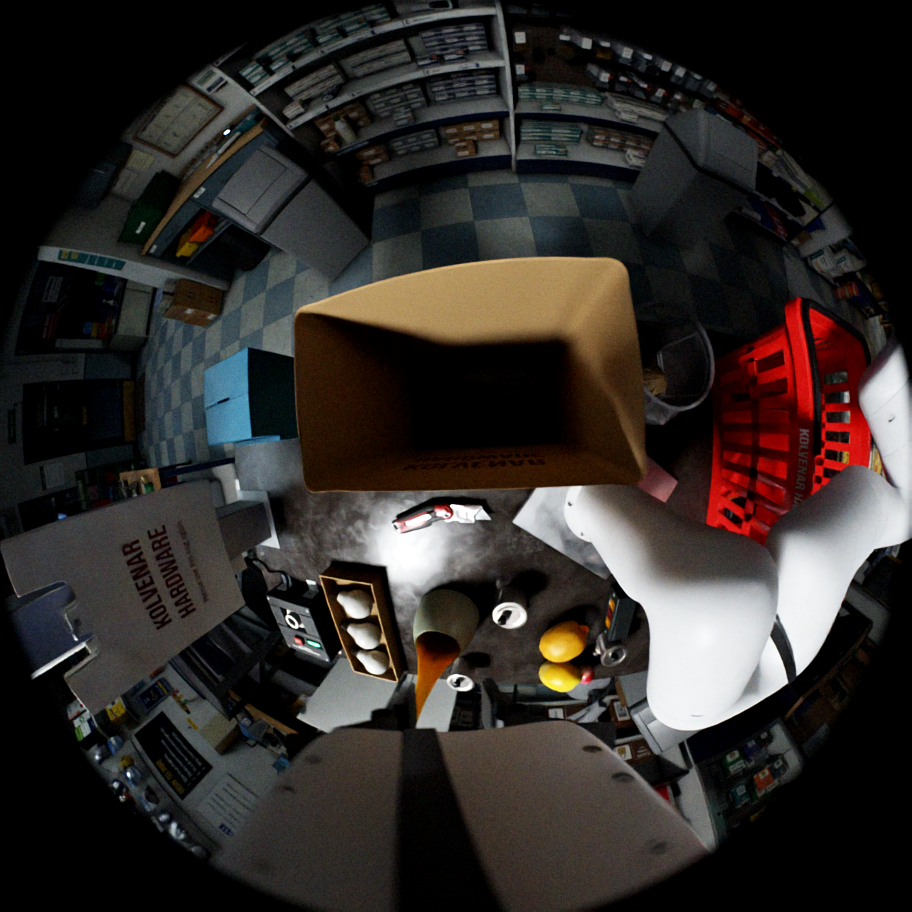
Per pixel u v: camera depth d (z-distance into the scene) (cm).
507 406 37.8
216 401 28.5
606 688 68.7
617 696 123.9
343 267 120.2
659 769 62.4
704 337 28.3
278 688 154.4
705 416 30.8
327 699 115.1
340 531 47.8
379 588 46.3
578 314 20.3
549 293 16.6
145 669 14.2
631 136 48.2
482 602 44.3
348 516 46.8
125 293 127.1
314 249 95.6
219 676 74.9
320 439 19.5
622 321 13.1
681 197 46.6
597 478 14.9
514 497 39.9
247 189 48.1
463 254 109.8
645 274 91.4
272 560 54.6
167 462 199.5
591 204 88.2
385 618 47.2
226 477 146.2
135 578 18.4
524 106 44.9
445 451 37.3
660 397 32.4
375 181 95.9
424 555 44.8
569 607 41.1
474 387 38.3
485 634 45.5
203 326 154.0
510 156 80.1
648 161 48.1
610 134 52.0
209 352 156.8
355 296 15.5
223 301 146.3
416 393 40.3
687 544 12.7
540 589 41.6
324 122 50.2
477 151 81.3
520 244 103.0
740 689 6.2
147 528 22.3
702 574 9.7
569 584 40.4
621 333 13.6
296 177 54.4
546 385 36.1
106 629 10.7
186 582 27.5
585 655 42.1
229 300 144.6
